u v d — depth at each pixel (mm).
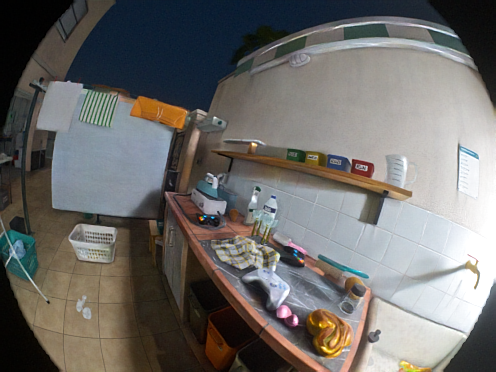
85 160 955
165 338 631
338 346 191
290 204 897
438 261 248
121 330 491
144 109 1016
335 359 175
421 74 270
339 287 489
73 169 859
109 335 390
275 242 834
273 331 269
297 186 874
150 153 1506
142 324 643
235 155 1074
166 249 1185
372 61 494
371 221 546
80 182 956
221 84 1931
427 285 259
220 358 493
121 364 257
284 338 250
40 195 796
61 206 776
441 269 222
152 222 1437
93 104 749
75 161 860
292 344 232
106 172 1183
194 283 782
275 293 367
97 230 1070
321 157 613
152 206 1682
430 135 320
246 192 1206
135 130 1298
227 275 451
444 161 270
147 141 1440
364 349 195
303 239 803
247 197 1191
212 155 1750
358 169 484
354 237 597
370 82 536
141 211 1594
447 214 253
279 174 983
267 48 884
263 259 612
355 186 623
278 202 965
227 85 1768
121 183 1341
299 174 871
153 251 1266
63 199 793
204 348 674
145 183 1557
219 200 1001
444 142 258
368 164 451
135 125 1280
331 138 738
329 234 696
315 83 815
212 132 1849
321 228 734
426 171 353
